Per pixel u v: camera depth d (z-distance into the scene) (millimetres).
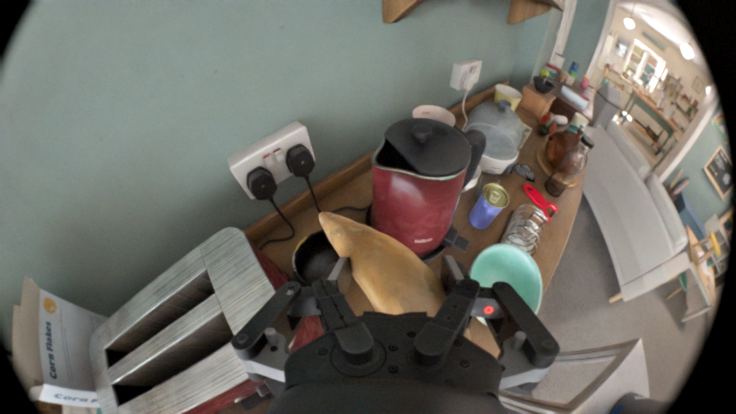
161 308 186
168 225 308
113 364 126
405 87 480
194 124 251
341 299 98
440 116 475
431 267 384
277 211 413
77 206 157
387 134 276
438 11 363
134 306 174
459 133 268
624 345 205
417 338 65
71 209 149
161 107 202
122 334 150
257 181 328
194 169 292
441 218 296
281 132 347
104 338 137
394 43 371
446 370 56
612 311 749
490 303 95
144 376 142
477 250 392
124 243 252
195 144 270
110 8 74
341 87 377
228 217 399
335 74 349
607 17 788
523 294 294
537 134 607
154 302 181
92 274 212
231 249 223
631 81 2227
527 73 778
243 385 152
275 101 316
